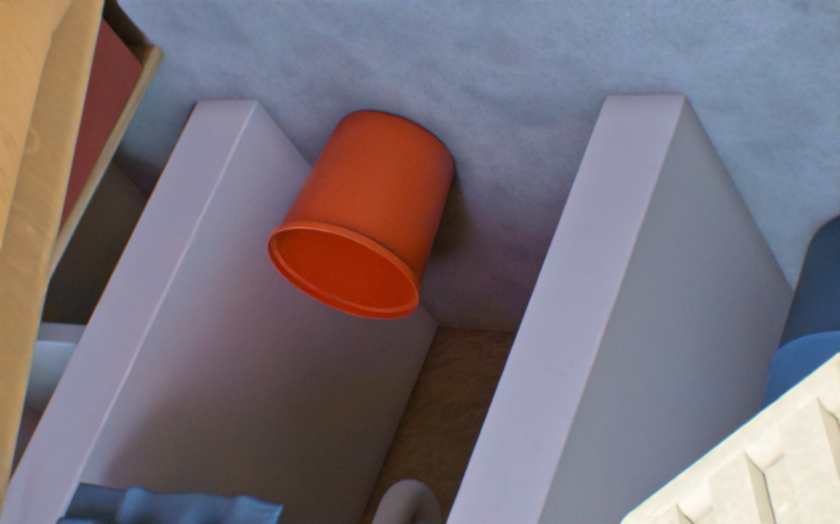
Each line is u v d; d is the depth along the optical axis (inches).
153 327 88.42
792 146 81.55
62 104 2.24
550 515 72.80
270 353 95.84
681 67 79.50
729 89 79.64
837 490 3.15
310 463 99.05
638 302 78.17
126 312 89.44
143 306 89.13
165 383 89.29
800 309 83.50
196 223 90.82
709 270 83.74
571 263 78.50
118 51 90.18
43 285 2.14
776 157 82.67
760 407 83.37
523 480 73.29
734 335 86.25
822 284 82.83
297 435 98.01
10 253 2.02
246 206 93.75
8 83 2.15
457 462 102.56
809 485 3.21
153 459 88.81
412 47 85.29
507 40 82.24
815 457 3.23
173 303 89.52
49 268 2.16
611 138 81.53
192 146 94.29
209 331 91.80
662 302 80.01
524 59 83.02
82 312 103.84
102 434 85.86
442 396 105.71
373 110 91.09
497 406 75.97
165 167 94.35
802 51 75.77
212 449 92.36
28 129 2.17
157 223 92.13
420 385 106.92
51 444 86.61
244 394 94.25
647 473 79.53
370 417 103.42
